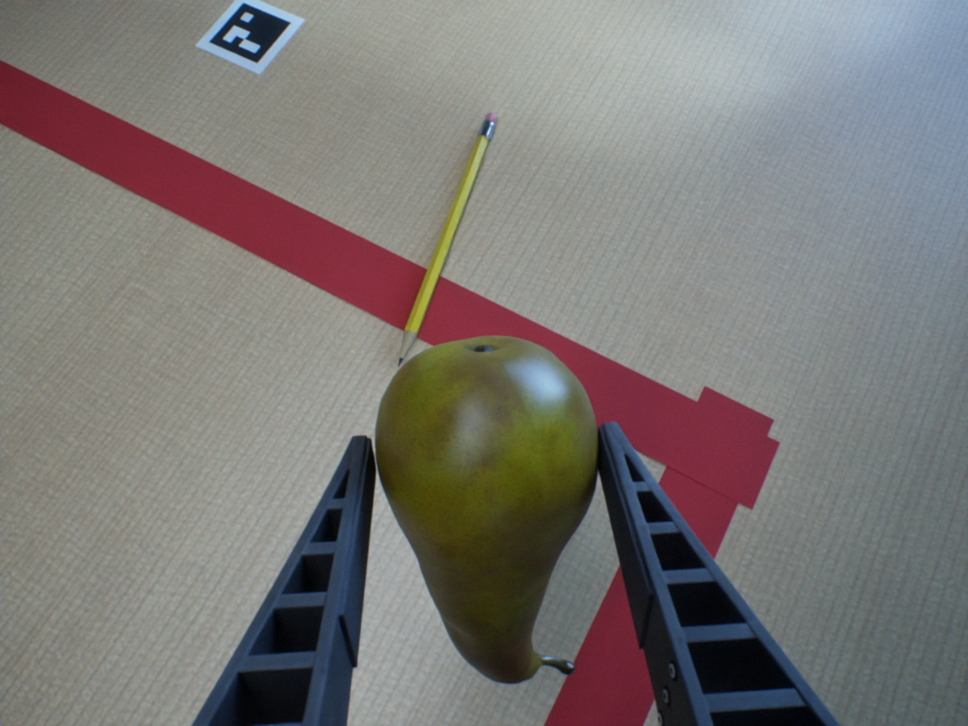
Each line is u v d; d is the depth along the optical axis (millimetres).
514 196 391
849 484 330
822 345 355
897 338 356
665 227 382
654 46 428
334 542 147
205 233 385
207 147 406
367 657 306
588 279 371
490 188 393
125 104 418
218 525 327
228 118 413
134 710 300
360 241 381
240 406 348
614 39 431
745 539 321
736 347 356
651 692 299
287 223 386
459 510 157
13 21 444
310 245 381
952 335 356
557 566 318
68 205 393
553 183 393
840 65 420
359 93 419
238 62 428
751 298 365
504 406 157
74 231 387
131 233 386
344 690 135
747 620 128
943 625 307
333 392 350
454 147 403
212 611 314
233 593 316
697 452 336
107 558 323
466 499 156
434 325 362
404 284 371
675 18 436
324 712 117
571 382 170
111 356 359
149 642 309
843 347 355
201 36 437
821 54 424
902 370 350
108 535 326
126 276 376
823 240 377
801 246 376
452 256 377
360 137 407
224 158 403
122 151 405
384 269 375
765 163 396
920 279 368
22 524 329
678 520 151
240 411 347
